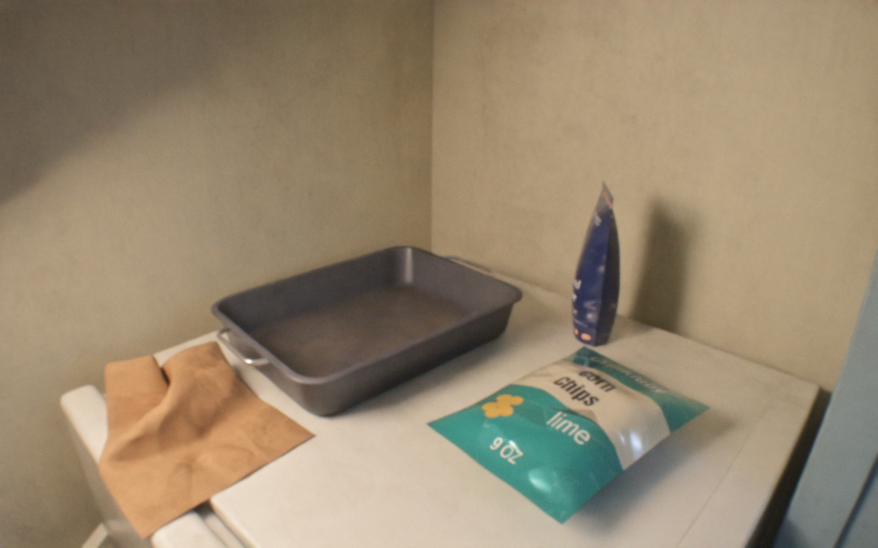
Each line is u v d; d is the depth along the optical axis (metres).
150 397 0.634
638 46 0.810
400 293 0.952
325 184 0.988
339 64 0.936
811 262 0.726
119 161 0.719
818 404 0.765
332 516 0.511
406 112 1.076
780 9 0.658
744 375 0.727
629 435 0.536
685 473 0.560
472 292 0.878
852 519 0.478
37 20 0.589
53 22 0.603
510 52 0.965
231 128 0.830
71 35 0.624
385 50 0.996
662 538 0.482
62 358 0.727
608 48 0.844
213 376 0.648
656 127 0.831
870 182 0.644
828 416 0.469
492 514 0.517
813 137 0.680
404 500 0.533
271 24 0.824
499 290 0.839
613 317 0.793
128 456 0.547
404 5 0.996
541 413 0.556
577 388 0.582
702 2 0.725
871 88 0.612
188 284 0.849
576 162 0.943
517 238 1.073
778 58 0.680
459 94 1.067
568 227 0.990
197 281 0.859
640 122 0.846
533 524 0.504
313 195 0.976
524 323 0.865
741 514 0.501
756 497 0.520
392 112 1.051
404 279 0.974
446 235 1.194
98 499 0.688
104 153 0.701
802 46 0.654
